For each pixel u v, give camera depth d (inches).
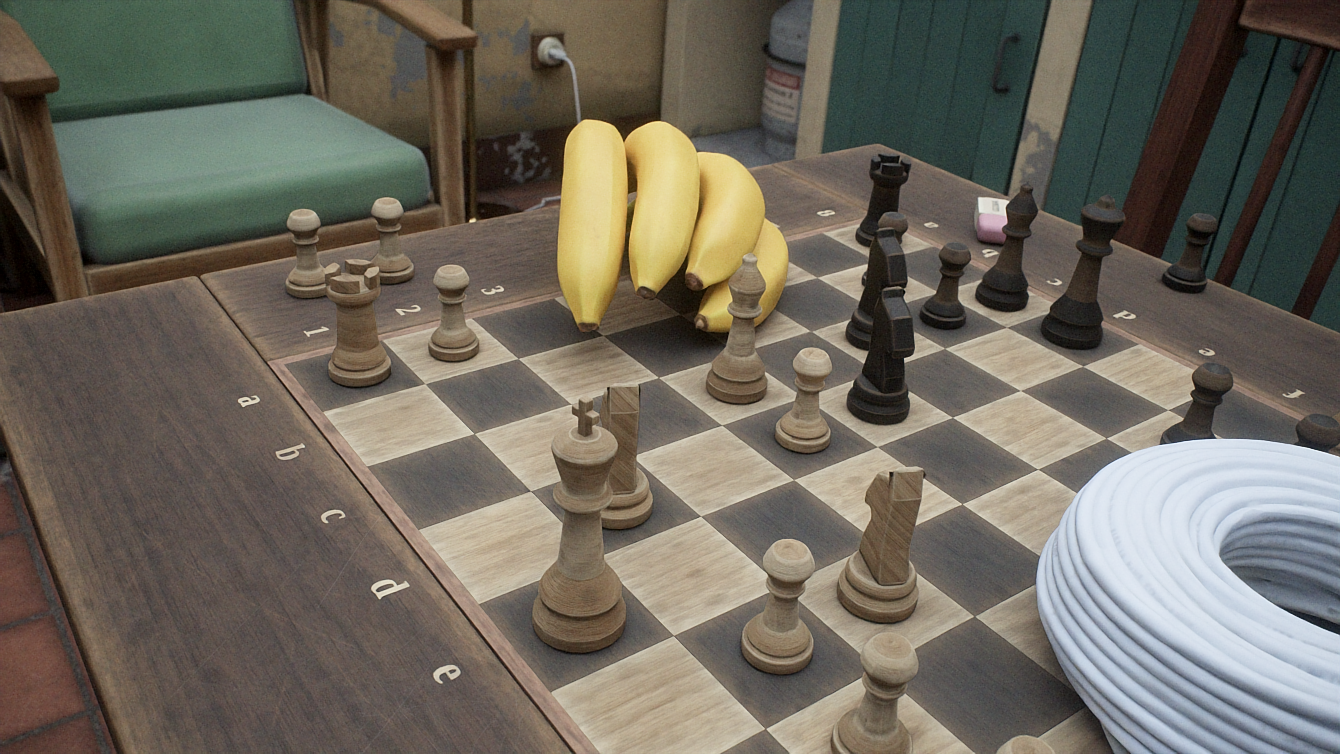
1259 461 16.75
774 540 18.10
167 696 14.52
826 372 19.73
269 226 67.49
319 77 87.37
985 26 83.07
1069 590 15.06
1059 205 81.67
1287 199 68.35
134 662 15.00
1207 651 13.00
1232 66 35.29
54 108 76.52
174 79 80.35
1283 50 66.41
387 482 18.84
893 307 20.64
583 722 14.56
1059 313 24.56
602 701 14.89
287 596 16.28
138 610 15.86
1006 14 81.34
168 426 19.90
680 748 14.28
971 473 20.11
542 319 24.31
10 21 61.92
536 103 111.03
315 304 24.29
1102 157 77.87
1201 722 13.14
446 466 19.34
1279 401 23.07
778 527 18.40
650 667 15.48
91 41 76.79
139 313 23.47
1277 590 16.98
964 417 21.78
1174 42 71.69
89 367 21.48
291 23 84.57
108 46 77.41
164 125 72.96
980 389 22.78
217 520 17.70
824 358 19.72
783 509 18.84
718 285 23.71
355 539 17.49
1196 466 16.48
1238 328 25.96
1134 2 73.20
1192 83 35.09
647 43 115.58
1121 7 74.02
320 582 16.59
